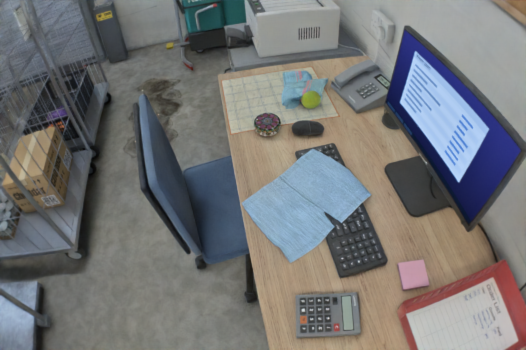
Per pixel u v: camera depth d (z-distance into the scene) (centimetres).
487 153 62.7
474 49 79.9
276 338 73.1
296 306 76.0
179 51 303.8
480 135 64.1
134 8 284.5
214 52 296.6
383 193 97.9
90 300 152.4
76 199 168.9
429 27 99.3
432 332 68.9
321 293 79.8
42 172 150.5
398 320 73.0
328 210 92.4
